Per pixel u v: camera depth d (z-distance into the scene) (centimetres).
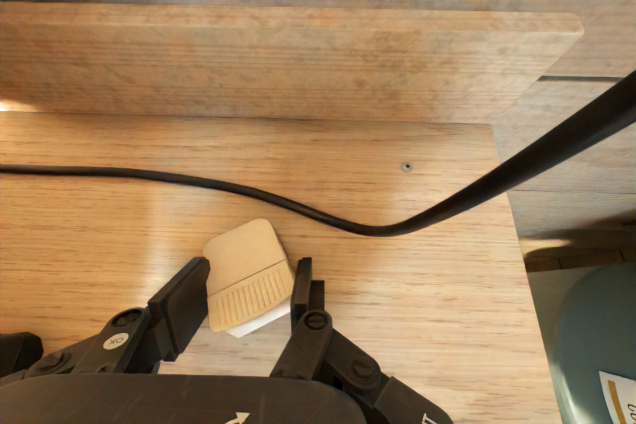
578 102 18.8
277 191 16.9
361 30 12.4
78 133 18.6
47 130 18.7
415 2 12.8
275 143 18.2
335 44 13.1
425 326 14.1
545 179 30.9
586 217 44.0
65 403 5.5
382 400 7.0
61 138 18.4
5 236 15.9
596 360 33.7
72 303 14.6
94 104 18.1
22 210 16.5
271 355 13.6
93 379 6.2
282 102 17.3
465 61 13.8
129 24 12.5
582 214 42.6
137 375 6.3
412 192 16.9
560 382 37.6
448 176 17.3
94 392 5.8
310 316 9.4
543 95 18.3
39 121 19.0
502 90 15.6
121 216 16.4
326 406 5.5
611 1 12.5
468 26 12.2
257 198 16.4
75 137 18.5
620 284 36.5
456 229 16.0
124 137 18.4
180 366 13.5
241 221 16.2
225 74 15.2
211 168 17.5
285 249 15.6
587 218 44.5
